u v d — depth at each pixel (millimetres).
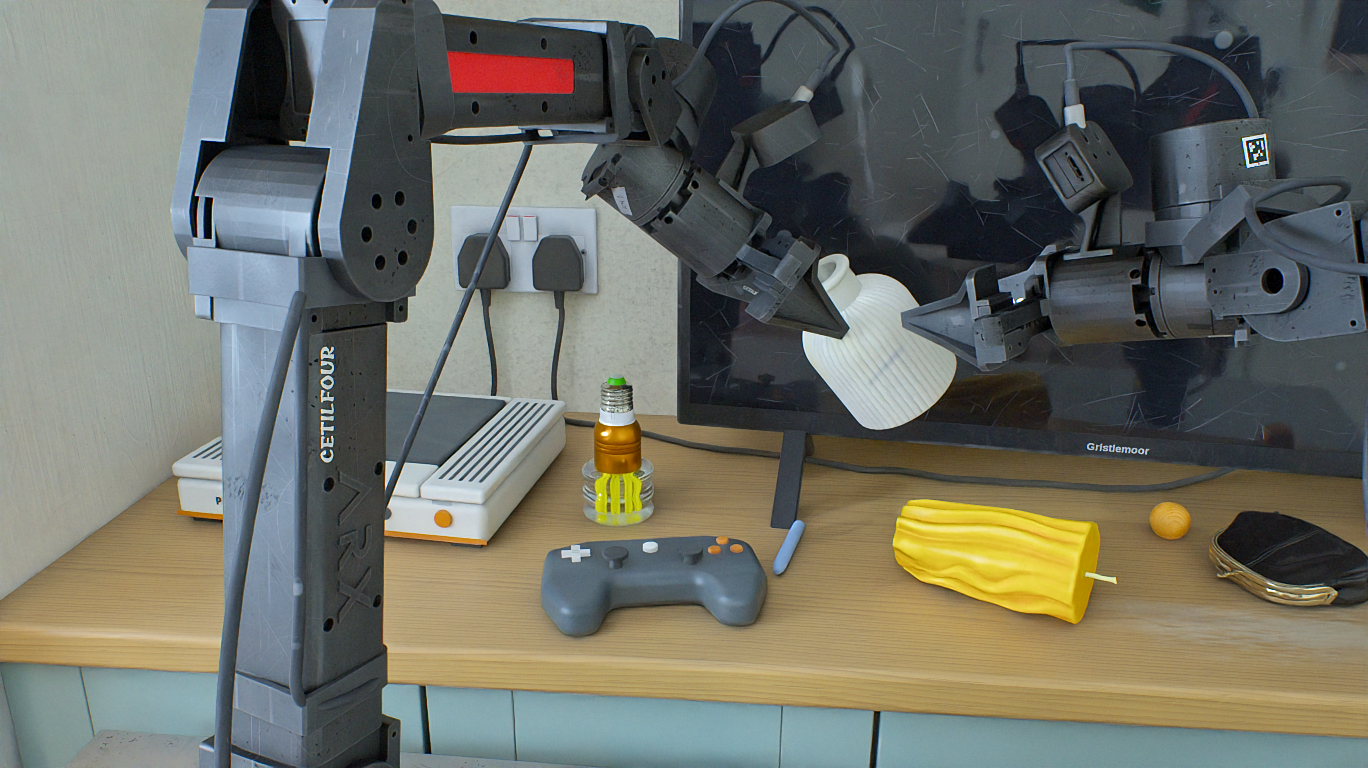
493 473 807
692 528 836
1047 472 951
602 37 573
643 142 630
